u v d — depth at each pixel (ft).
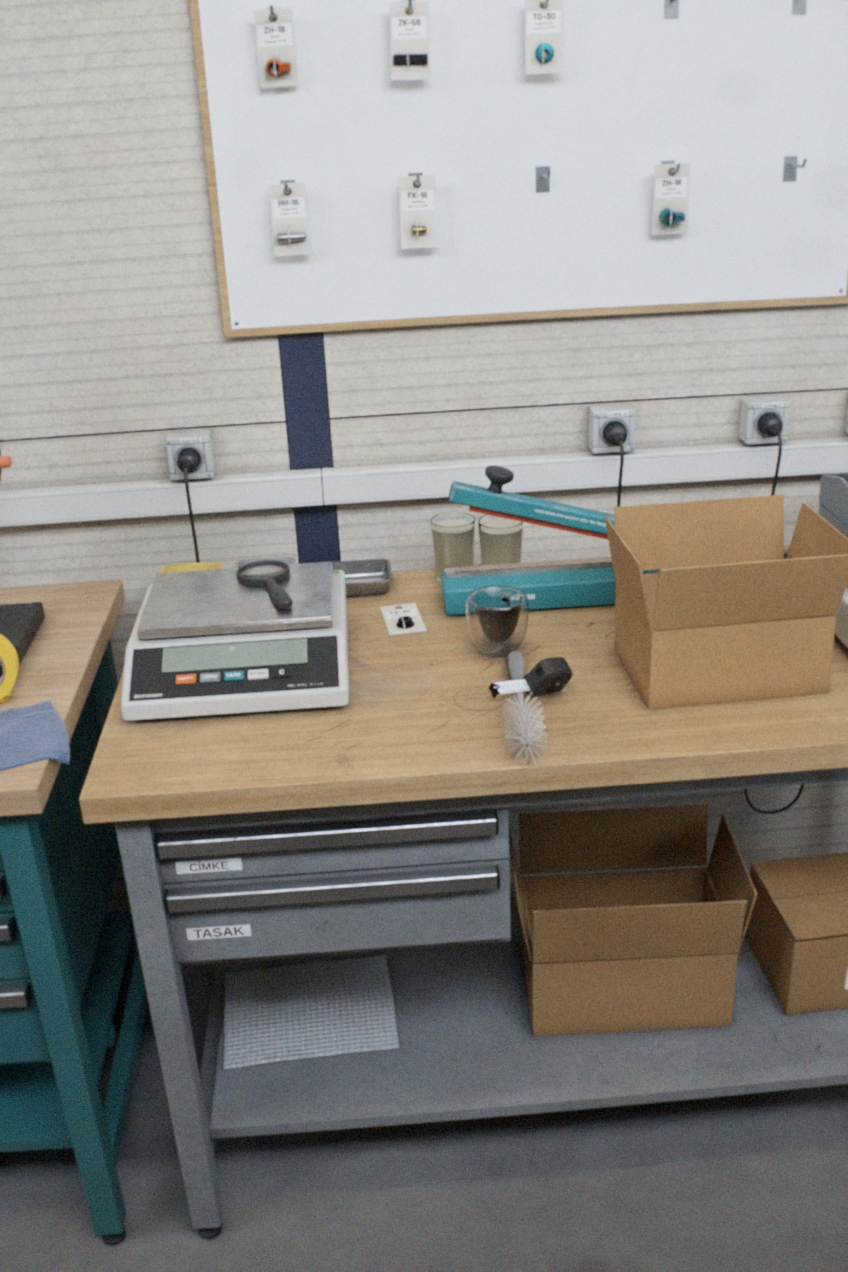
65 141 6.387
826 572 5.263
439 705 5.681
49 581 7.427
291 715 5.661
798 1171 6.616
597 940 6.452
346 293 6.757
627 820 7.174
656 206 6.574
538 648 6.178
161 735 5.545
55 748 5.345
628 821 7.175
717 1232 6.293
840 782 8.399
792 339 7.075
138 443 7.102
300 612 5.890
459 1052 6.698
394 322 6.841
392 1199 6.598
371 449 7.203
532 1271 6.145
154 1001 5.687
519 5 6.190
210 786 5.128
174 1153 6.951
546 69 6.233
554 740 5.340
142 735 5.553
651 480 7.250
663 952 6.511
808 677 5.556
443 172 6.517
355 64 6.264
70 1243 6.410
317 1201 6.607
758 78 6.403
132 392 6.976
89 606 6.781
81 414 7.009
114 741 5.514
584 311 6.878
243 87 6.278
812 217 6.727
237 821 5.353
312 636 5.815
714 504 5.922
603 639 6.237
